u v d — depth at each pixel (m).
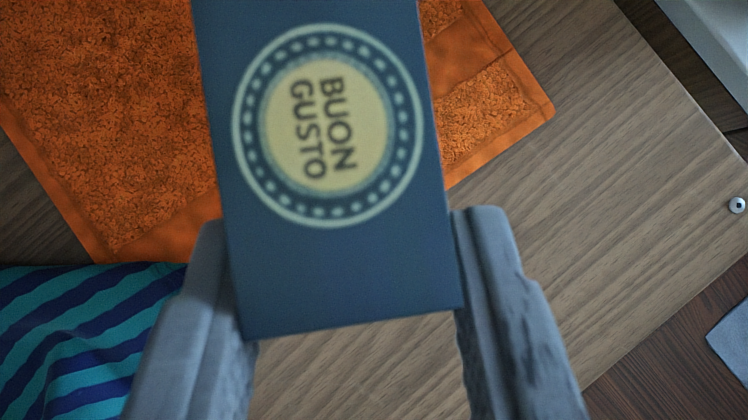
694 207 0.290
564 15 0.289
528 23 0.289
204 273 0.100
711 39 0.316
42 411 0.281
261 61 0.092
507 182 0.288
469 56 0.284
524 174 0.289
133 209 0.281
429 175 0.093
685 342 1.177
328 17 0.093
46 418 0.260
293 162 0.092
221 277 0.100
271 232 0.092
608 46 0.290
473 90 0.284
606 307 0.289
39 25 0.281
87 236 0.280
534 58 0.289
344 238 0.093
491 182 0.288
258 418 0.286
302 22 0.093
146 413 0.078
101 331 0.262
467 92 0.284
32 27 0.281
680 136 0.290
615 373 1.174
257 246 0.092
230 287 0.098
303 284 0.092
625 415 1.174
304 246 0.092
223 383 0.085
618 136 0.290
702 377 1.177
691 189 0.290
